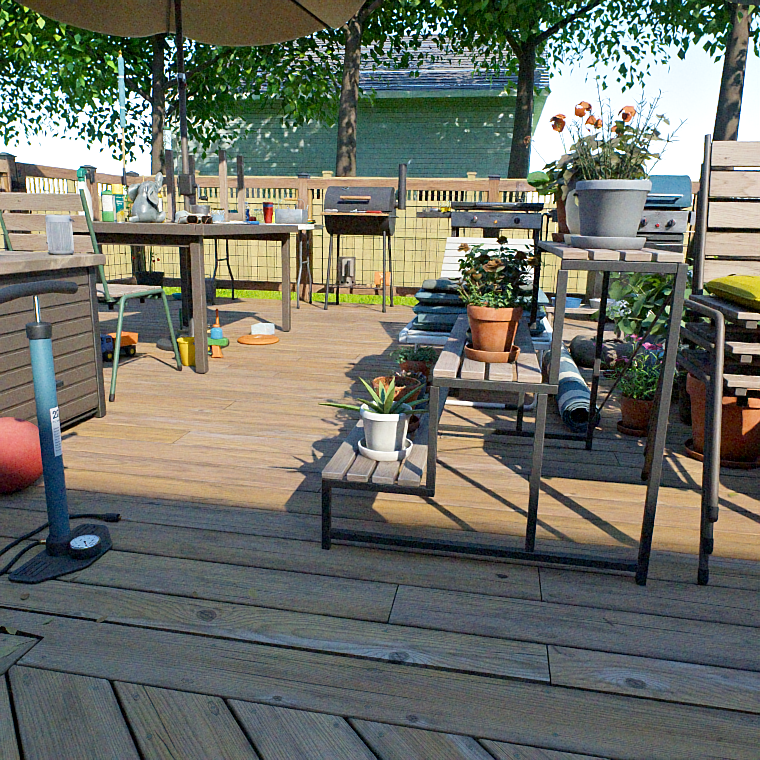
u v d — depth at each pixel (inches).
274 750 37.84
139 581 55.10
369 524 66.42
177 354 129.10
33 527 64.20
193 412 103.54
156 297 120.96
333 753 37.73
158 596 52.97
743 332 57.42
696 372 60.75
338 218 220.34
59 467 57.07
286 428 96.60
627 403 96.04
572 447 91.04
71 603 51.77
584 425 96.94
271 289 254.41
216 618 50.25
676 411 110.21
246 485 75.76
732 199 70.65
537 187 80.42
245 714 40.54
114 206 126.22
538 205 204.18
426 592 54.37
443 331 104.13
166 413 102.67
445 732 39.62
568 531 65.86
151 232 122.48
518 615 51.43
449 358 59.65
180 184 148.50
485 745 38.61
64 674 43.75
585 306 167.63
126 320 194.60
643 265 50.19
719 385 55.43
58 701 41.31
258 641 47.62
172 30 181.36
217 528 64.83
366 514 68.70
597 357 86.93
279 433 94.26
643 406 94.86
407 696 42.37
